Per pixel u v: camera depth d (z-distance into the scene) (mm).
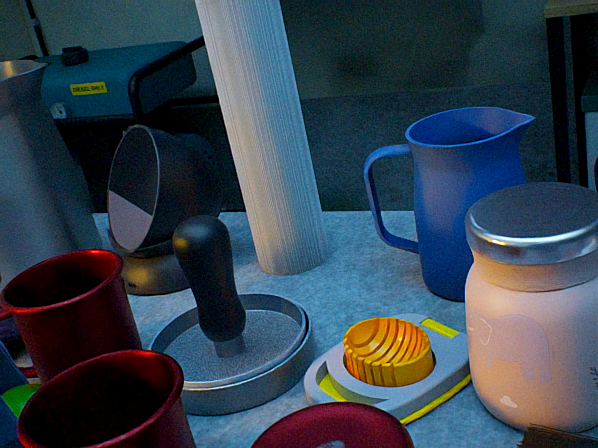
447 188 563
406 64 2348
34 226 732
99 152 2268
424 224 589
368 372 501
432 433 472
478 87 2290
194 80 2437
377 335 544
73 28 2752
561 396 432
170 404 412
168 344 596
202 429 518
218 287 537
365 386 501
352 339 537
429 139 613
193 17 2552
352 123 2495
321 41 2419
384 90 2411
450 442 462
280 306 605
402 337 536
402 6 2275
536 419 443
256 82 620
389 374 494
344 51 2405
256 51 612
